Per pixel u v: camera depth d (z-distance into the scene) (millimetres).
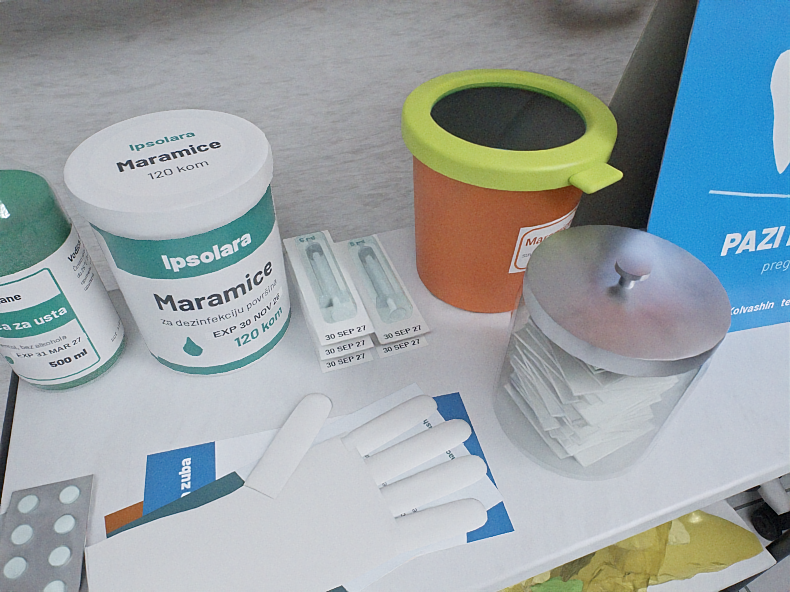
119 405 378
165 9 414
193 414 374
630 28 550
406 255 495
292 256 443
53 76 422
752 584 883
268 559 301
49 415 372
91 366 378
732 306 419
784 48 321
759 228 386
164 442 358
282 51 461
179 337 362
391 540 309
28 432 362
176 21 422
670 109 405
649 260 310
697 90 322
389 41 483
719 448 362
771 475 360
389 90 515
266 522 316
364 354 412
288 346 417
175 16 420
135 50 427
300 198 566
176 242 307
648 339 268
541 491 339
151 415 373
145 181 307
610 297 288
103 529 318
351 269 456
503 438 364
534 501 334
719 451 360
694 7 337
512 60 534
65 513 320
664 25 343
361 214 604
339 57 479
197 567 296
